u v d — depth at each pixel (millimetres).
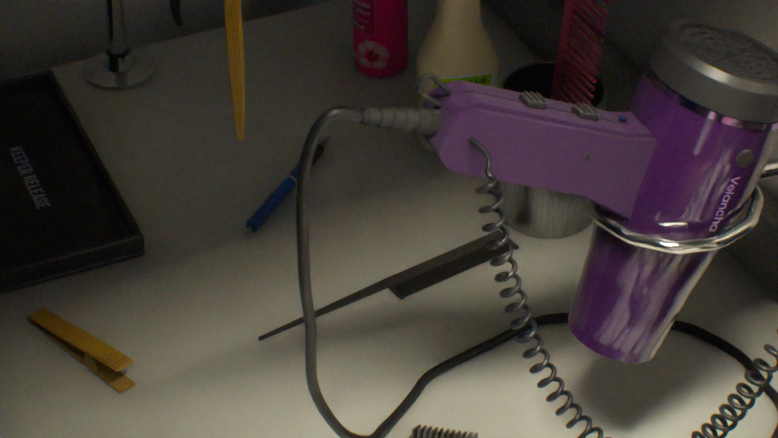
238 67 1231
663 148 1039
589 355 1280
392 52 1562
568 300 1329
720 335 1296
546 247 1380
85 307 1326
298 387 1256
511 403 1241
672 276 1078
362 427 1223
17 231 1391
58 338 1295
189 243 1388
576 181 1032
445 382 1259
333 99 1548
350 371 1269
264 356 1282
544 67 1386
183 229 1402
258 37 1631
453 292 1338
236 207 1424
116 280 1352
